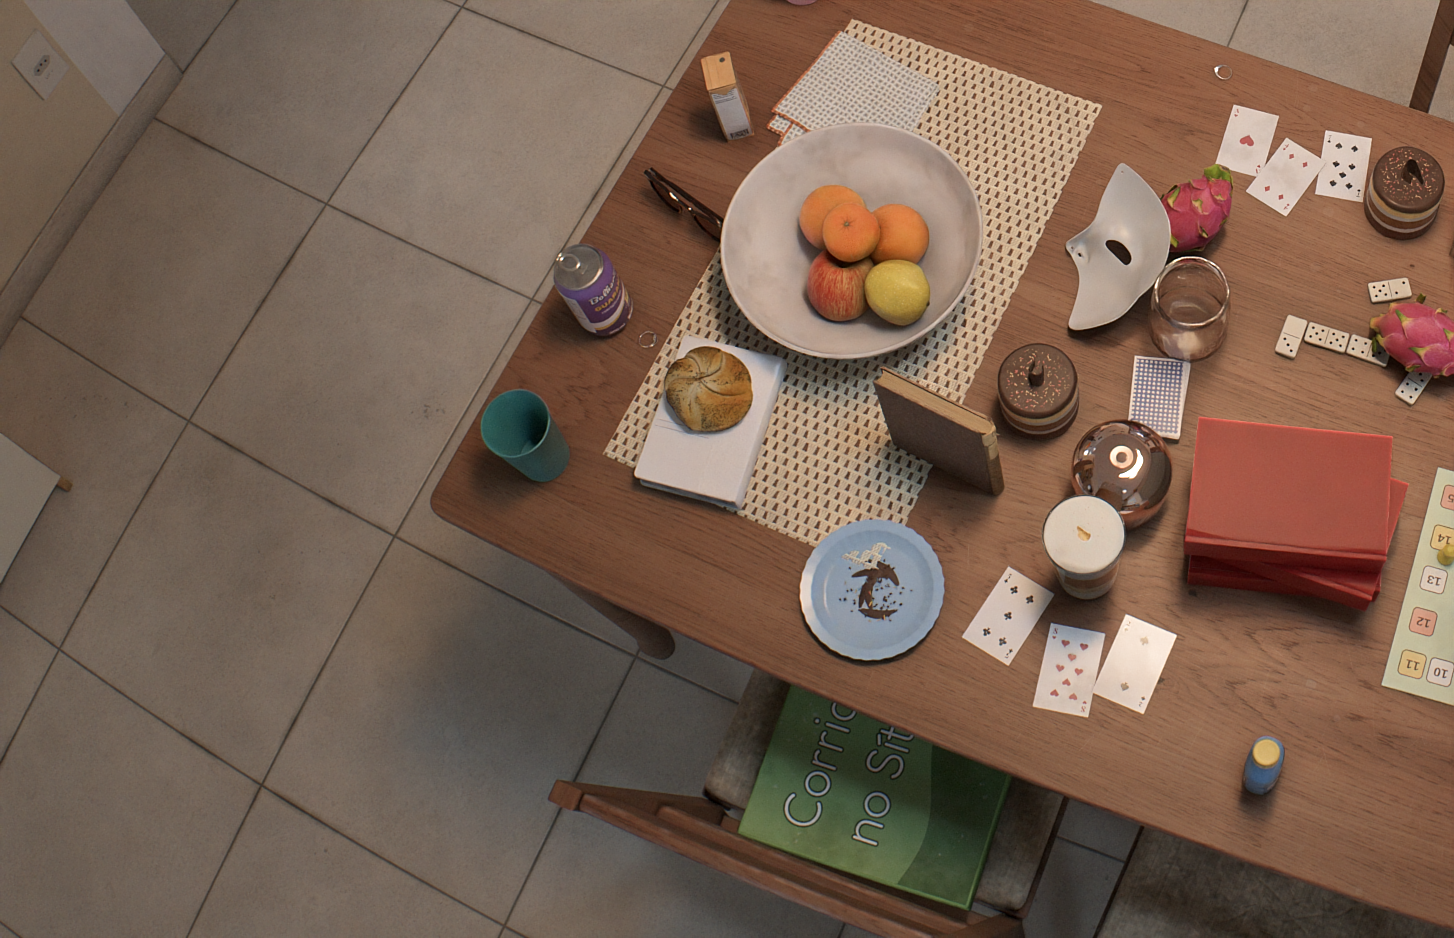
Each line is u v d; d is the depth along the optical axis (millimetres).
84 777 2036
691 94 1966
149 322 2479
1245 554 1595
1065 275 1874
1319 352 1844
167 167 2647
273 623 2230
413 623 2264
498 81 2813
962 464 1678
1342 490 1616
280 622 2233
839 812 1754
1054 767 1563
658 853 2121
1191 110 2011
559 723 2209
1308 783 1573
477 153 2729
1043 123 1983
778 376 1747
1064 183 1939
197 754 2094
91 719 2090
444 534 2349
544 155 2739
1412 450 1786
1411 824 1556
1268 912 1766
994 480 1680
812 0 2049
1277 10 3033
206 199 2621
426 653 2241
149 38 2644
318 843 2052
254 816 2057
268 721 2143
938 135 1963
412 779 2130
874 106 1967
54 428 2347
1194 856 1797
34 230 2453
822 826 1742
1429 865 1533
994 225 1899
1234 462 1625
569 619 2300
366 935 1988
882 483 1715
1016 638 1634
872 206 1876
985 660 1618
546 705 2222
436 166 2707
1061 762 1566
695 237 1859
